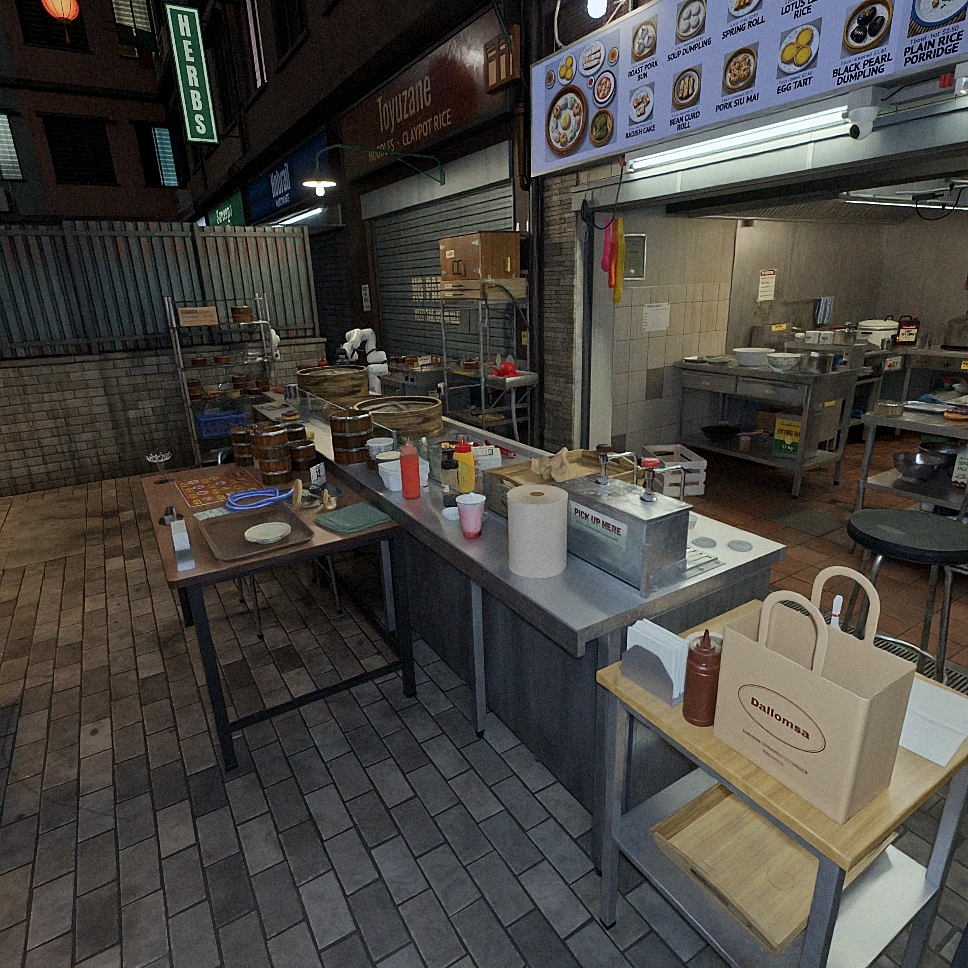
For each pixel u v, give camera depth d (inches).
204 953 59.93
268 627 117.51
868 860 51.19
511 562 62.89
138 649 111.63
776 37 100.52
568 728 69.91
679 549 59.92
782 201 160.58
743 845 54.72
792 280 220.73
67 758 85.86
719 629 57.74
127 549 155.76
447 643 95.75
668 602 57.86
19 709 96.64
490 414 188.78
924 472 128.37
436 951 59.34
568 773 71.87
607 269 151.95
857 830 36.56
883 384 258.06
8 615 125.44
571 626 52.76
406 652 93.24
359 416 101.06
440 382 208.88
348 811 75.66
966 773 47.14
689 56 114.62
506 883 65.79
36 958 59.97
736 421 225.14
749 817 57.51
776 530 153.16
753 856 53.66
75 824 75.12
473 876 66.72
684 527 59.44
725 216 188.95
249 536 79.67
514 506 60.20
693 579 60.00
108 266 203.72
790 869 52.37
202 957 59.58
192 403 212.08
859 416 223.42
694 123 116.47
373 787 79.15
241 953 59.82
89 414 207.36
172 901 65.16
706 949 58.64
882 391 258.95
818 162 102.22
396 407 120.46
